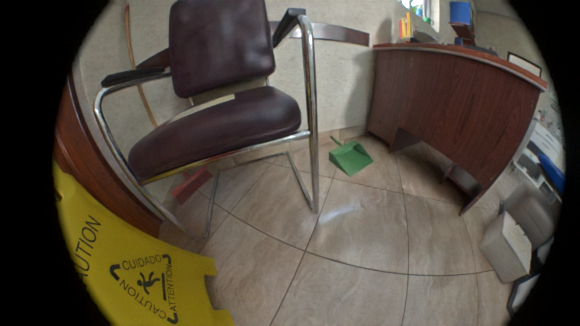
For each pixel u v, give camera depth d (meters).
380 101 0.800
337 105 0.856
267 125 0.225
